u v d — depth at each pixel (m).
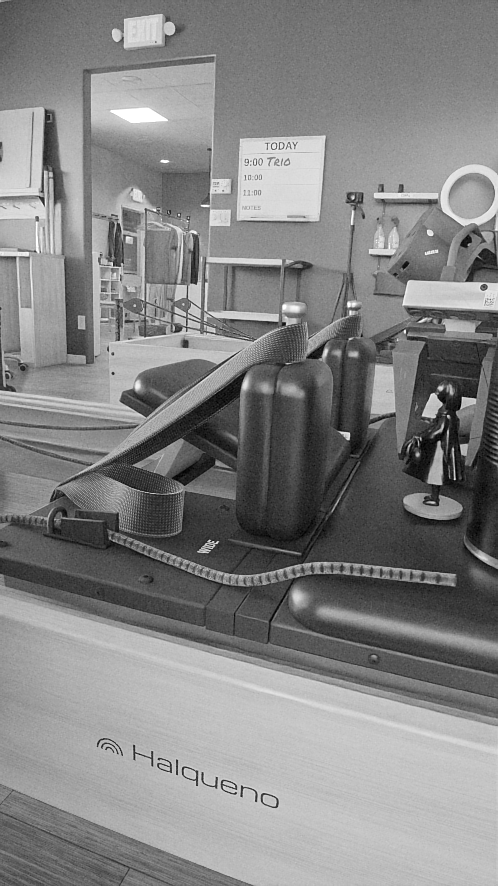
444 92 3.493
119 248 9.878
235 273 4.223
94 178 9.167
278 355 0.453
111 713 0.389
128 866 0.677
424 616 0.340
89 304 4.754
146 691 0.373
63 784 0.425
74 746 0.410
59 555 0.444
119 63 4.146
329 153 3.808
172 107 6.962
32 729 0.422
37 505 1.777
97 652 0.380
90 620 0.402
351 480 0.595
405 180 3.689
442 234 0.524
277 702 0.340
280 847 0.367
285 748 0.346
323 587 0.366
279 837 0.365
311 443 0.446
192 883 0.661
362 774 0.332
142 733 0.384
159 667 0.365
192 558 0.451
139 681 0.373
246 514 0.465
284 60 3.763
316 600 0.358
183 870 0.676
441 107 3.519
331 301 4.034
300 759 0.344
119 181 9.845
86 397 3.463
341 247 3.925
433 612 0.342
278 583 0.419
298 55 3.727
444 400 0.467
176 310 9.529
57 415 1.122
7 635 0.407
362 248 3.880
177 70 5.729
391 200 3.667
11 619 0.401
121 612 0.462
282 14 3.698
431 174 3.629
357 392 0.723
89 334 4.811
